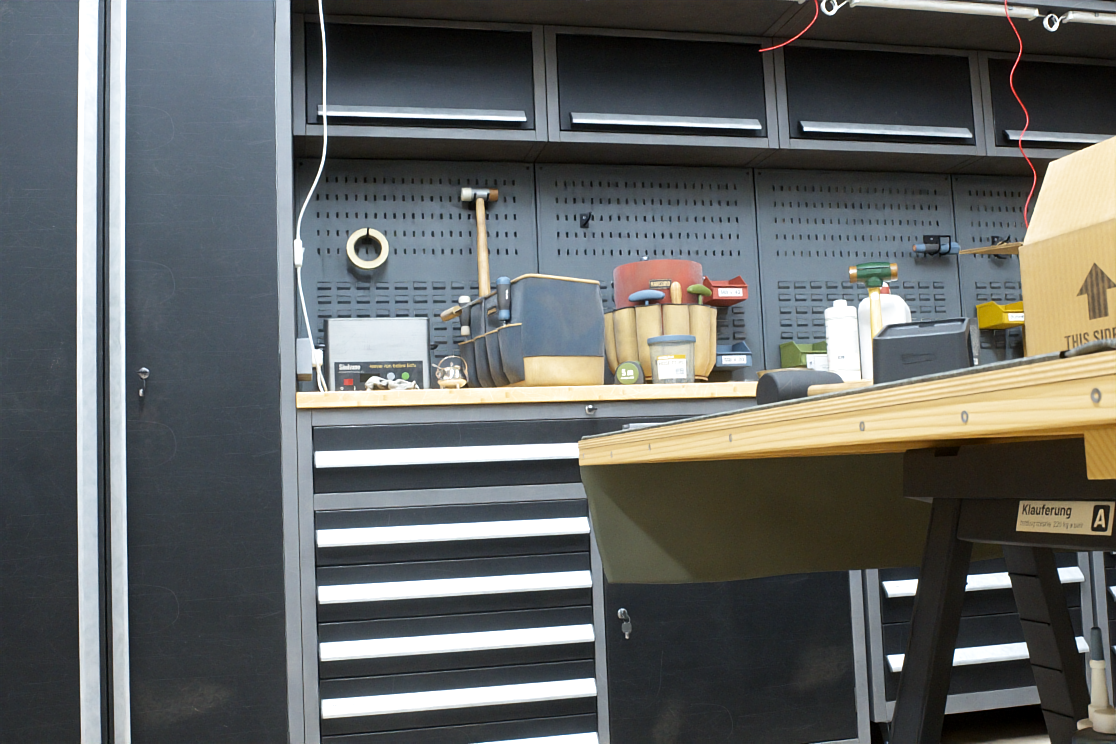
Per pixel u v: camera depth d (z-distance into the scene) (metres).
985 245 3.467
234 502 2.397
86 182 2.369
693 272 2.913
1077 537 1.132
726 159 3.223
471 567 2.497
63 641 2.293
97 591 2.309
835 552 1.804
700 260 3.247
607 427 2.599
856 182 3.386
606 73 3.031
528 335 2.615
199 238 2.433
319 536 2.412
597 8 2.921
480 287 3.021
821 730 2.645
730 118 3.092
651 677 2.565
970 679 2.745
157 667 2.329
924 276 3.407
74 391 2.345
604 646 2.546
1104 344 0.600
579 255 3.166
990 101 3.296
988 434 0.853
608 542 1.717
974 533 1.304
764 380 1.330
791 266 3.310
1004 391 0.682
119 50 2.407
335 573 2.430
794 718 2.633
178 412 2.389
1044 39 3.242
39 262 2.354
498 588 2.478
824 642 2.668
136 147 2.421
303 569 2.414
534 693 2.478
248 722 2.359
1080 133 3.359
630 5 2.910
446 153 3.050
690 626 2.597
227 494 2.395
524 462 2.547
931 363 0.914
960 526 1.334
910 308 3.379
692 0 2.893
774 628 2.643
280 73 2.506
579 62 3.016
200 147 2.452
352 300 3.011
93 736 2.271
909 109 3.232
